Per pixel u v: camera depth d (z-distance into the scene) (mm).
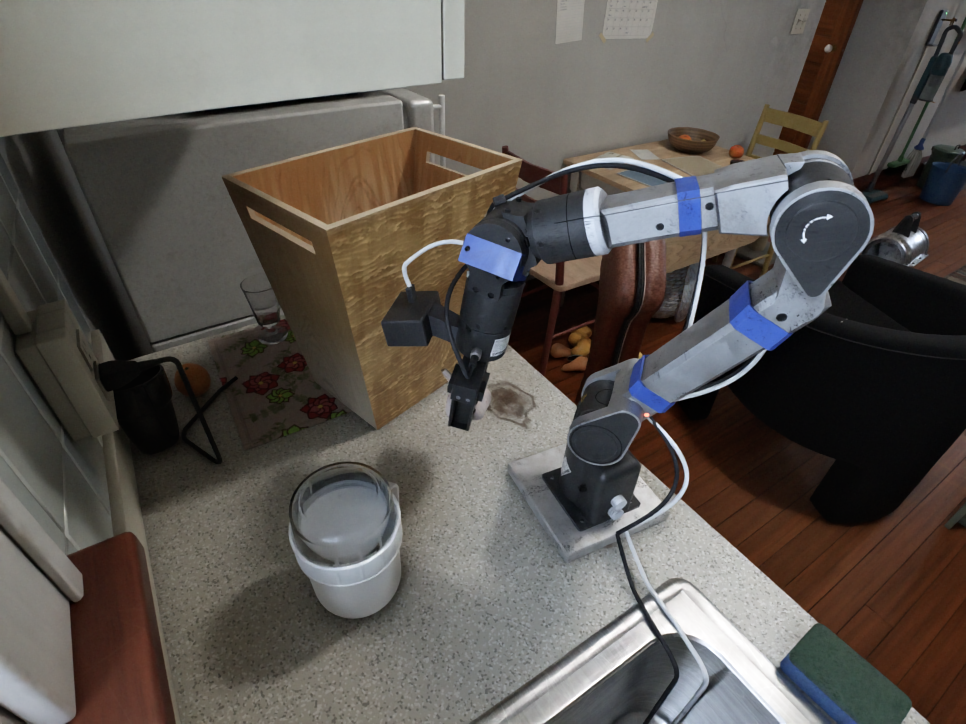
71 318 491
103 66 266
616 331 1482
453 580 577
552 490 651
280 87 316
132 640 318
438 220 616
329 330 648
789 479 1857
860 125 3689
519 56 1896
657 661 562
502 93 1941
